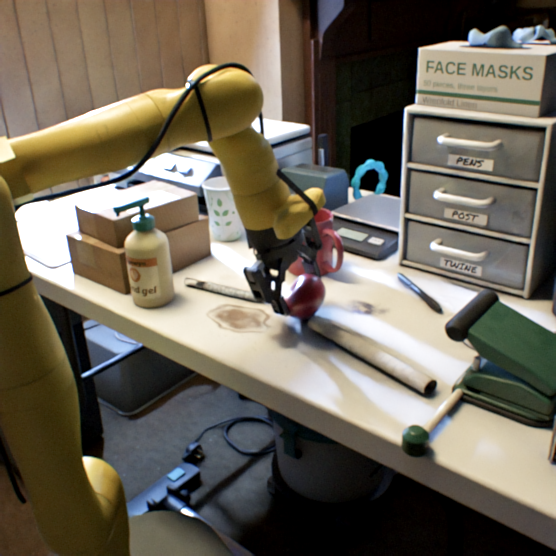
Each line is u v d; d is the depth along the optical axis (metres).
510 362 0.701
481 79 0.915
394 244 1.139
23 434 0.696
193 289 1.043
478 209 1.018
